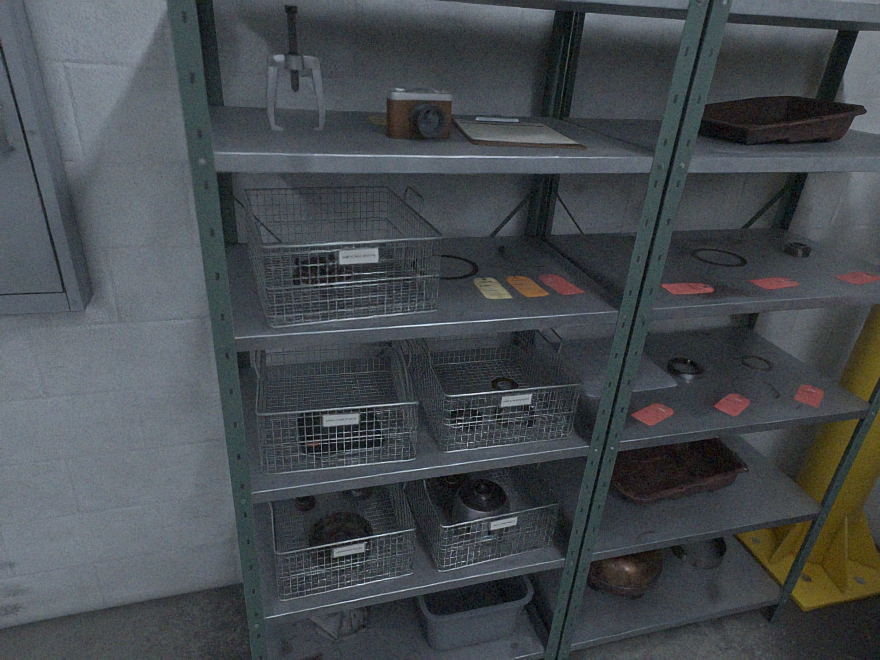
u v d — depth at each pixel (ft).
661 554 6.621
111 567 6.233
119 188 4.632
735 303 4.482
